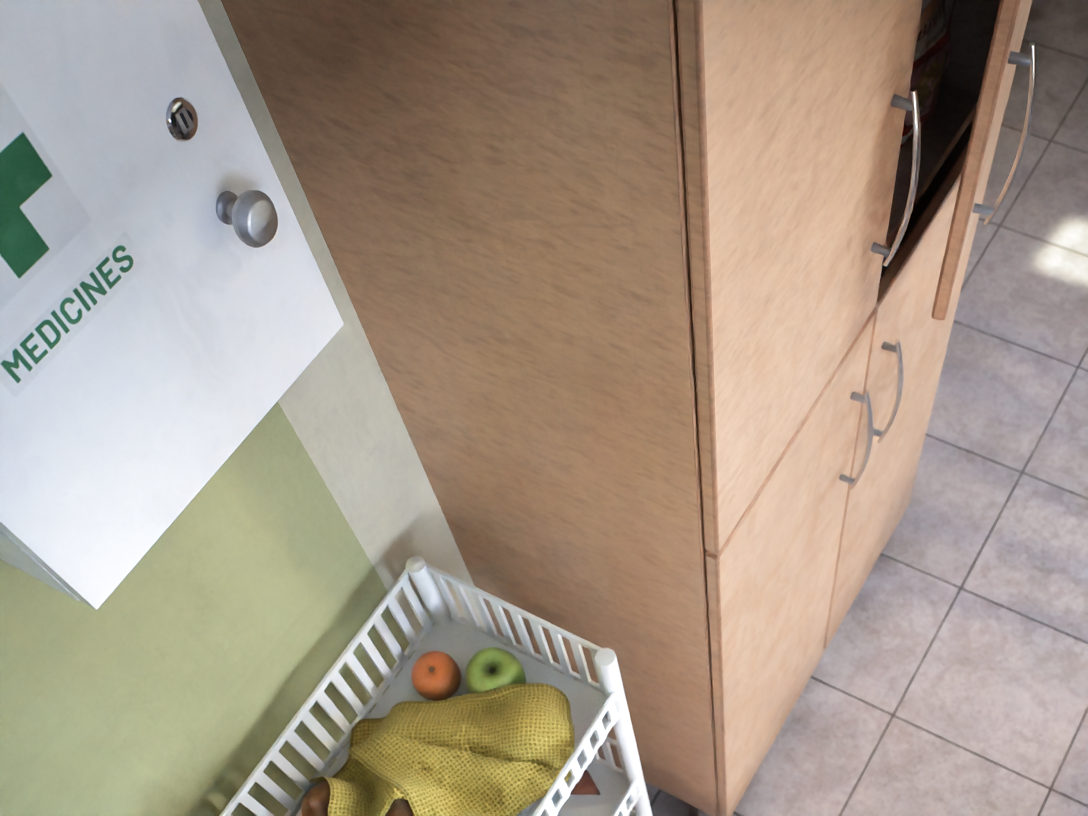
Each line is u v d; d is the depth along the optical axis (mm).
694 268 769
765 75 706
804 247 922
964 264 1568
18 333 596
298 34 769
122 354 662
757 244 824
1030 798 1962
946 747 2009
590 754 1282
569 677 1343
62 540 683
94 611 929
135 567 949
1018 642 2088
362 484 1189
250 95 839
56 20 540
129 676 1001
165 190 638
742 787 1871
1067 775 1976
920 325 1484
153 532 748
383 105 787
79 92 567
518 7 654
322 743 1354
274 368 781
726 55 647
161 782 1110
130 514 723
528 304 902
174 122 621
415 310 998
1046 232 2505
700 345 837
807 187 865
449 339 1010
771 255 861
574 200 770
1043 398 2317
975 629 2103
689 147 680
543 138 734
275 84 828
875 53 867
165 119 617
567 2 633
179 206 651
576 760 1245
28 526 656
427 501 1322
